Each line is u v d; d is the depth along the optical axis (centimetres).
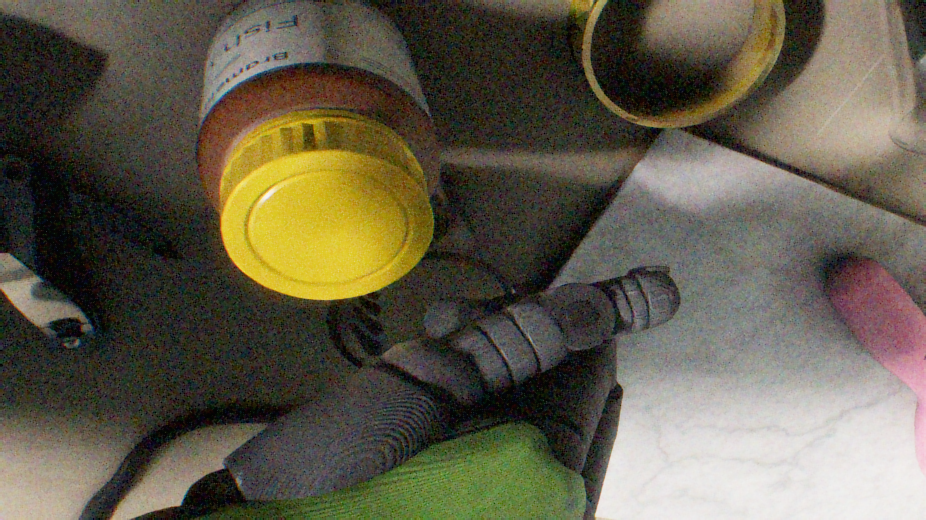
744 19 35.0
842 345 46.0
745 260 40.9
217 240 33.3
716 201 38.6
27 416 34.7
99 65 28.5
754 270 41.4
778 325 43.8
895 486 54.3
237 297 34.8
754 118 37.7
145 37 28.5
